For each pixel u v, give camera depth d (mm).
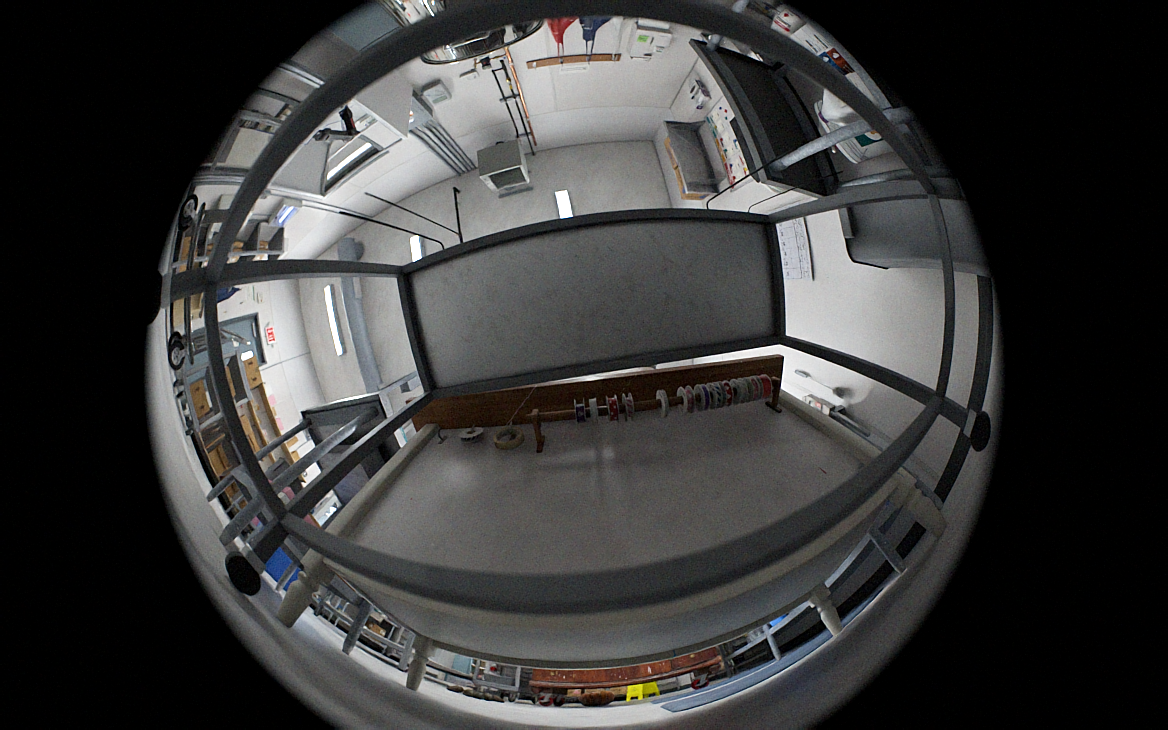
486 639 327
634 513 432
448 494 527
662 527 385
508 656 398
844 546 269
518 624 220
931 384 259
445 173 2300
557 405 846
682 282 662
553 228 597
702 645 365
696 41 294
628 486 510
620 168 2439
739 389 655
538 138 2082
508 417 862
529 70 954
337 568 238
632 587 133
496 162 1835
